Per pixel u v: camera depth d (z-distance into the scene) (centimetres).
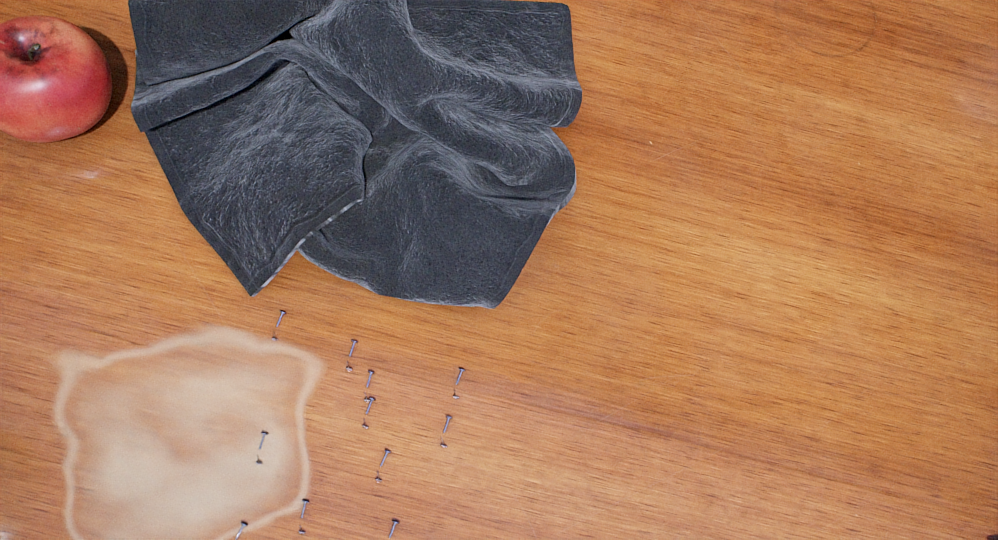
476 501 48.1
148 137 51.9
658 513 49.1
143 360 48.3
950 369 53.8
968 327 54.9
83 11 54.4
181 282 49.9
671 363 51.8
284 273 50.7
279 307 50.1
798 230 55.5
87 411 47.1
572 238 53.5
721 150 56.7
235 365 48.8
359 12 48.9
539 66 56.3
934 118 59.4
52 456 46.2
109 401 47.4
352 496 47.4
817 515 50.1
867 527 50.2
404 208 50.4
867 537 50.0
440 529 47.4
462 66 50.8
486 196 50.3
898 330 54.2
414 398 49.4
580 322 52.0
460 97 51.1
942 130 59.1
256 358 49.1
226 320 49.5
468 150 51.3
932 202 57.3
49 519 45.3
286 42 51.5
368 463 48.0
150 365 48.3
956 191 57.8
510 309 51.7
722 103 57.8
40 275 49.1
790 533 49.6
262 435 47.8
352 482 47.6
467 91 50.7
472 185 52.1
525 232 48.7
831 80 59.3
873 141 58.2
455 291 49.8
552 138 54.5
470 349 50.7
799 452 51.1
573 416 50.2
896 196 57.1
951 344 54.4
